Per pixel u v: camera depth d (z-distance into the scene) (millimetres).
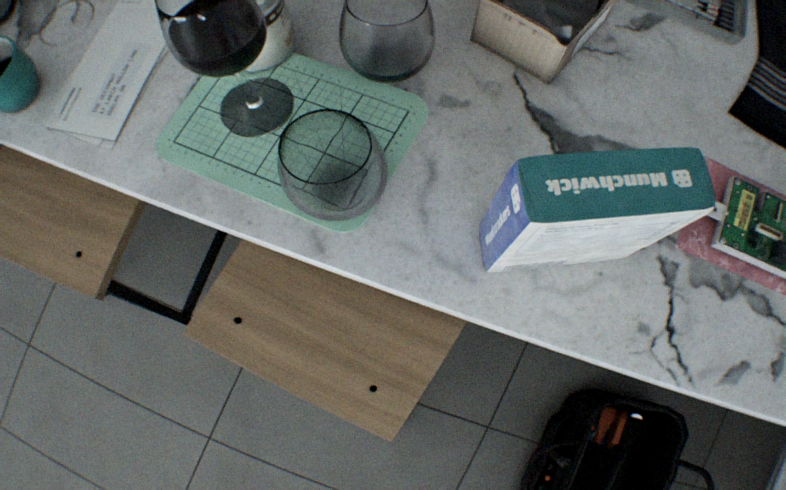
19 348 1435
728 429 1366
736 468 1337
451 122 582
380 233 556
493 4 495
